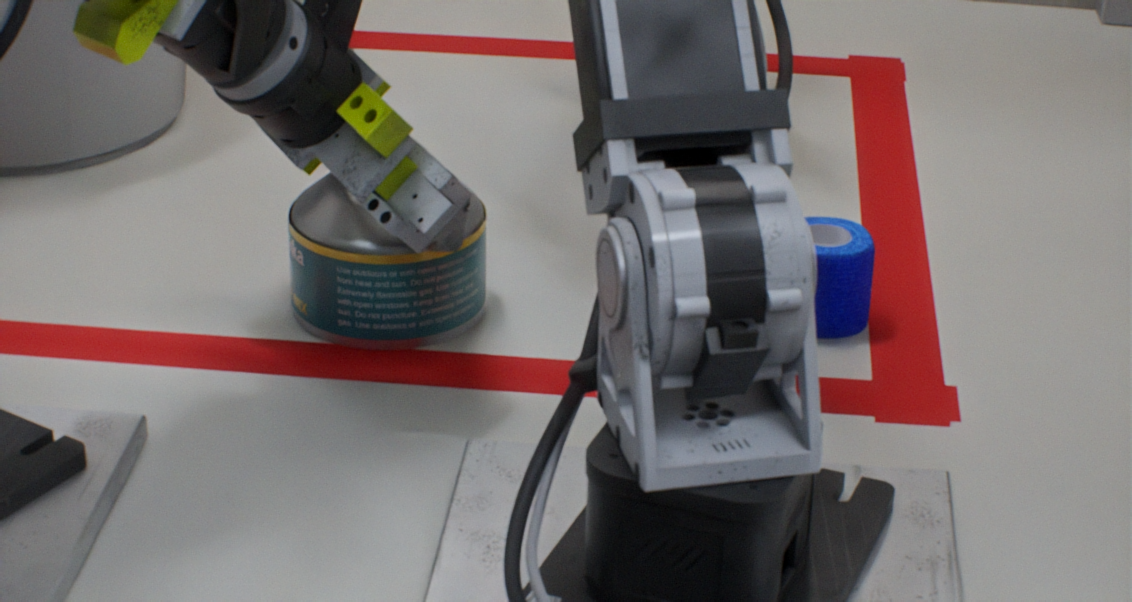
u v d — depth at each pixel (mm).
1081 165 1437
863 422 1121
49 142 1371
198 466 1067
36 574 952
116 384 1139
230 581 978
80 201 1348
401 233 1084
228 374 1152
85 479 1025
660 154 938
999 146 1462
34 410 1083
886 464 1084
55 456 1024
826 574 950
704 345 870
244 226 1319
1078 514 1043
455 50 1601
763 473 892
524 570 967
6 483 1000
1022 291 1263
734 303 866
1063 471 1080
